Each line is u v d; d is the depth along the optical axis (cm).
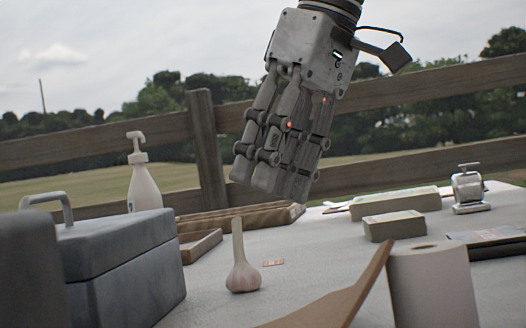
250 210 171.5
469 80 356.6
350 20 79.6
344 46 80.7
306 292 74.2
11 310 28.0
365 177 362.7
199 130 364.6
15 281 28.7
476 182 119.6
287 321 57.6
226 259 110.8
